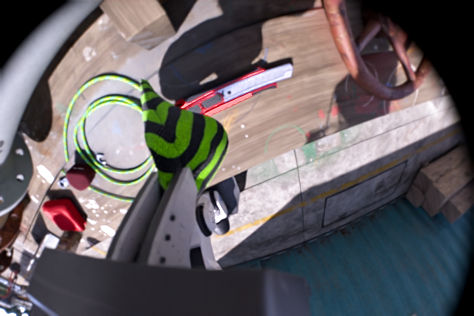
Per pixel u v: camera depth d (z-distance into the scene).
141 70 0.153
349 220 1.960
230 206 1.221
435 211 1.086
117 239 0.056
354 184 1.402
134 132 0.219
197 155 0.095
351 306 1.387
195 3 0.097
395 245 1.449
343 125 0.232
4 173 0.116
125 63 0.141
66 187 0.268
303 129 0.241
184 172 0.082
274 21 0.116
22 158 0.153
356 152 1.097
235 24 0.121
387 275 1.330
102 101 0.170
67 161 0.221
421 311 0.805
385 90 0.113
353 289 1.508
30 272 2.740
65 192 0.277
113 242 0.055
